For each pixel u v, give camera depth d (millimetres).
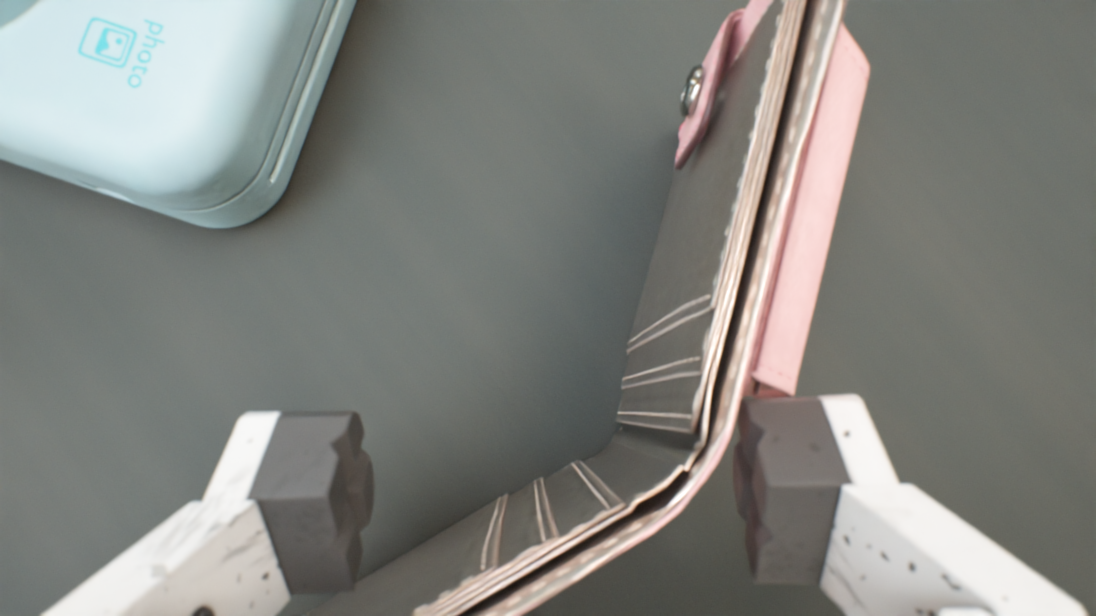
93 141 155
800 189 110
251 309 197
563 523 113
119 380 195
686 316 120
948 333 200
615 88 204
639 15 206
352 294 198
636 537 100
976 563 86
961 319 200
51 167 172
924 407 198
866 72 131
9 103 155
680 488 104
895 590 94
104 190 188
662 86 204
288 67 173
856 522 96
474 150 202
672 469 107
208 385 195
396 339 197
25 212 198
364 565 192
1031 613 81
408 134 202
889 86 205
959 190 203
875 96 205
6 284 196
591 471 157
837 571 103
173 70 156
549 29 205
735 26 145
